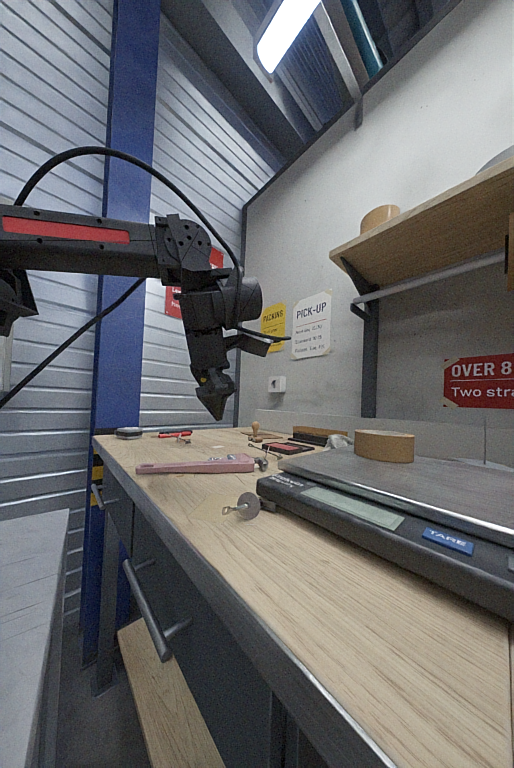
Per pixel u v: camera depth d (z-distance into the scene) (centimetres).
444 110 72.9
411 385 76.3
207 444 74.9
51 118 88.5
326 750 11.3
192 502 32.1
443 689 11.8
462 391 66.4
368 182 90.2
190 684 26.4
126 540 50.0
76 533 95.5
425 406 73.2
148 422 114.4
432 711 10.9
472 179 44.6
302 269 113.0
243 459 49.1
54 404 90.3
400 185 81.5
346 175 97.4
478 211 50.0
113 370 89.9
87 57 95.8
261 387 131.6
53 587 28.8
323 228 104.9
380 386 83.6
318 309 104.5
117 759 64.1
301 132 168.7
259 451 67.6
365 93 92.8
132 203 93.6
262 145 165.2
